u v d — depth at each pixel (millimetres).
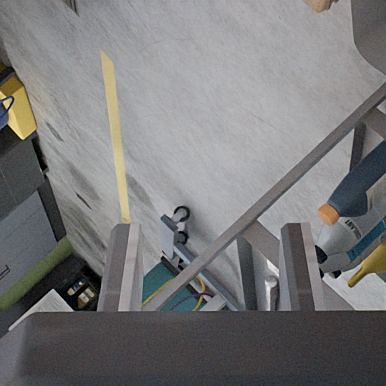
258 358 224
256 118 3146
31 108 6056
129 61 3787
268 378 219
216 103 3344
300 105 2800
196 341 229
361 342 228
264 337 230
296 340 229
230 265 4839
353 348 226
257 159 3417
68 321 235
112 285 267
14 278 8715
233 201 4013
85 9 3763
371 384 219
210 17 2865
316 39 2439
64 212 8143
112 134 4854
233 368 221
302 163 2014
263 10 2558
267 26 2607
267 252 1962
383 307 3469
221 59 3027
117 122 4606
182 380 220
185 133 3873
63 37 4300
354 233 2170
